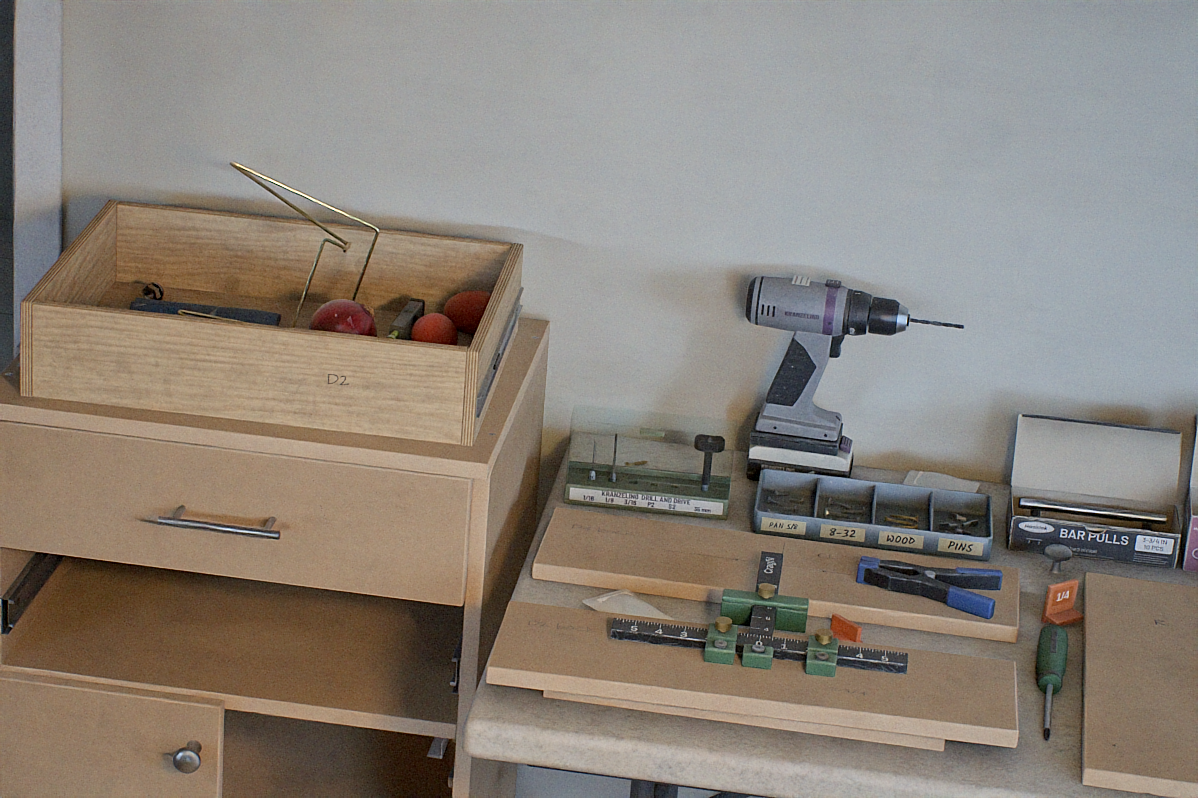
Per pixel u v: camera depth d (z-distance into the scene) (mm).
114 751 3217
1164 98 3260
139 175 3460
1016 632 3033
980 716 2802
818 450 3356
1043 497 3317
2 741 3231
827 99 3312
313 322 3180
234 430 3053
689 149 3357
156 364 3064
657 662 2855
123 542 3117
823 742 2807
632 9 3303
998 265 3360
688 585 3069
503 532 3223
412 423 3058
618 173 3379
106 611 3357
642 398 3483
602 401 3491
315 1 3349
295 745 3689
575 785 3697
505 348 3239
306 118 3405
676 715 2835
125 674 3219
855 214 3360
